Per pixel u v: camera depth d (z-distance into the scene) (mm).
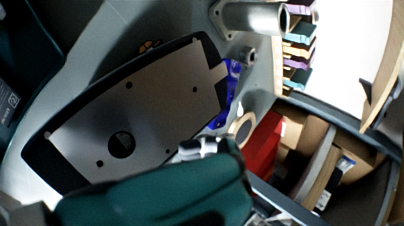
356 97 302
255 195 995
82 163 77
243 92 291
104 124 83
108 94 81
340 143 367
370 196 264
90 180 82
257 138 495
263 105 386
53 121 62
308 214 267
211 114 146
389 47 118
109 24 103
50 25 68
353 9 162
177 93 114
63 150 67
